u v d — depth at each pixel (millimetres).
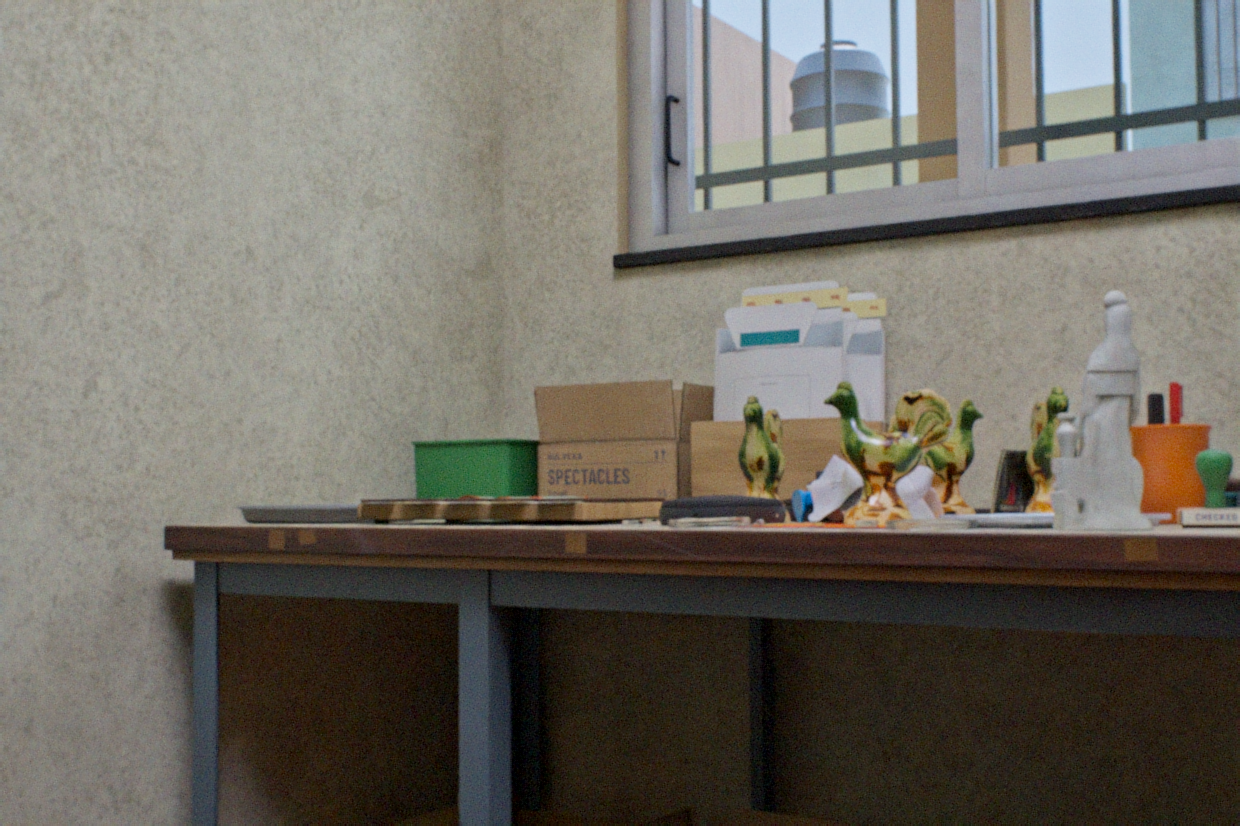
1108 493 1185
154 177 1754
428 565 1491
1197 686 1746
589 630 2226
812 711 2019
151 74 1756
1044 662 1847
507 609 1497
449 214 2231
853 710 1986
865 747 1974
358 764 2020
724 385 1866
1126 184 1845
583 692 2228
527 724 2230
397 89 2138
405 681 2109
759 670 2018
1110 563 1109
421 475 2040
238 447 1853
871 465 1371
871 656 1975
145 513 1726
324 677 1969
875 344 1916
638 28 2258
